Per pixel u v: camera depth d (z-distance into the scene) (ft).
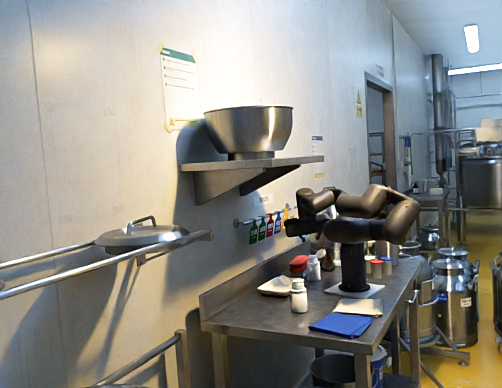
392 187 17.362
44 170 3.719
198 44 5.739
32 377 3.566
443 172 26.211
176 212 5.239
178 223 5.267
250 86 6.960
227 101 6.334
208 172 5.442
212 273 5.877
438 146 26.137
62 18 3.910
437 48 24.314
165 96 5.114
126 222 4.523
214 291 5.483
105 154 4.303
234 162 4.974
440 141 26.064
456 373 9.279
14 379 3.436
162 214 5.017
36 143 3.655
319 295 6.006
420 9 17.249
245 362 6.588
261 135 5.120
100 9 4.299
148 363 4.756
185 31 5.500
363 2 13.517
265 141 5.177
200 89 5.749
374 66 14.590
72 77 3.989
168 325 5.063
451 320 10.362
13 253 3.453
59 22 3.882
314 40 9.595
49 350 3.707
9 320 3.410
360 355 4.557
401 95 18.942
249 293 6.274
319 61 9.846
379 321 4.978
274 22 7.812
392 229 5.029
